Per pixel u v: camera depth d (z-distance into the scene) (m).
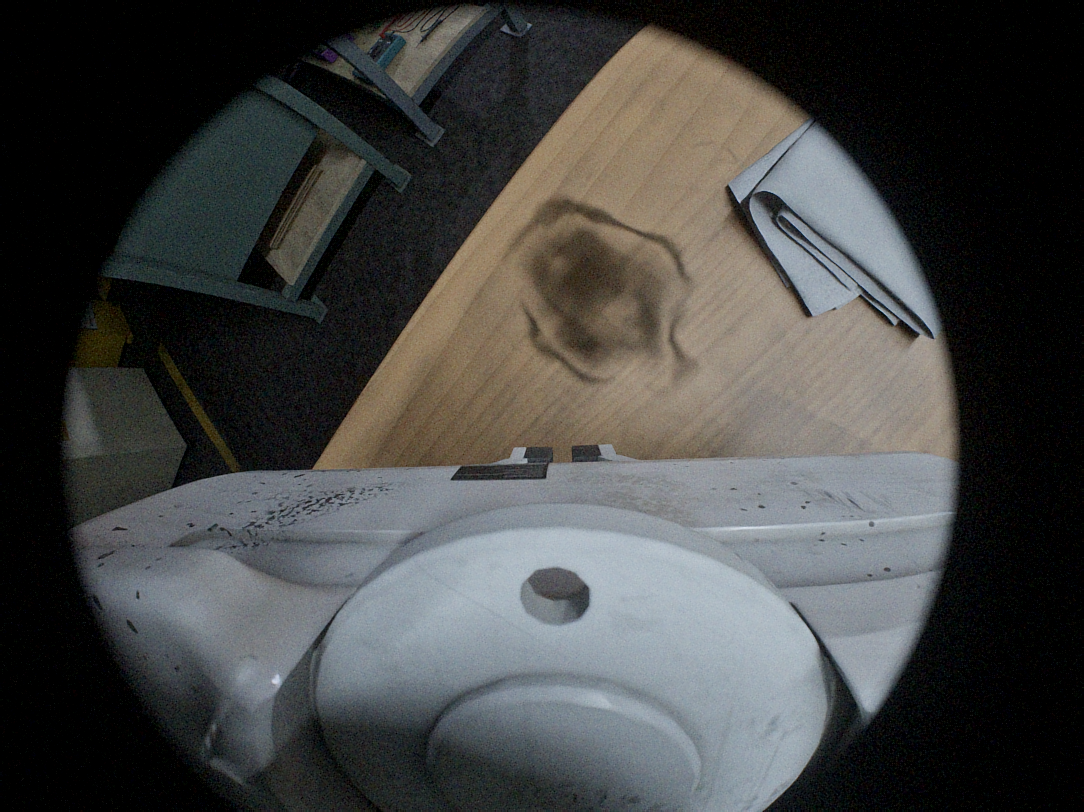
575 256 0.228
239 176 0.896
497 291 0.248
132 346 2.021
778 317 0.194
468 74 1.139
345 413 1.443
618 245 0.219
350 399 1.428
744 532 0.058
